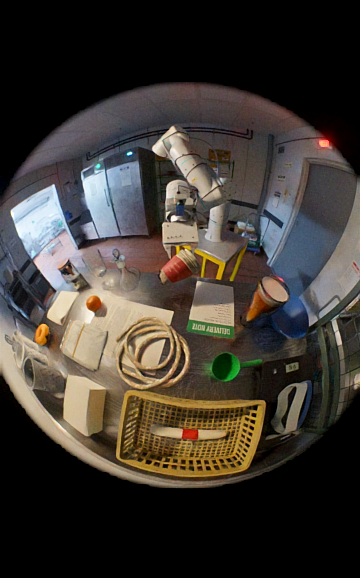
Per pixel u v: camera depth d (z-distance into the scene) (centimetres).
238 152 128.1
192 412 18.9
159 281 47.9
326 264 64.8
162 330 33.9
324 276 68.3
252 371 25.5
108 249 234.1
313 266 92.0
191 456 8.1
